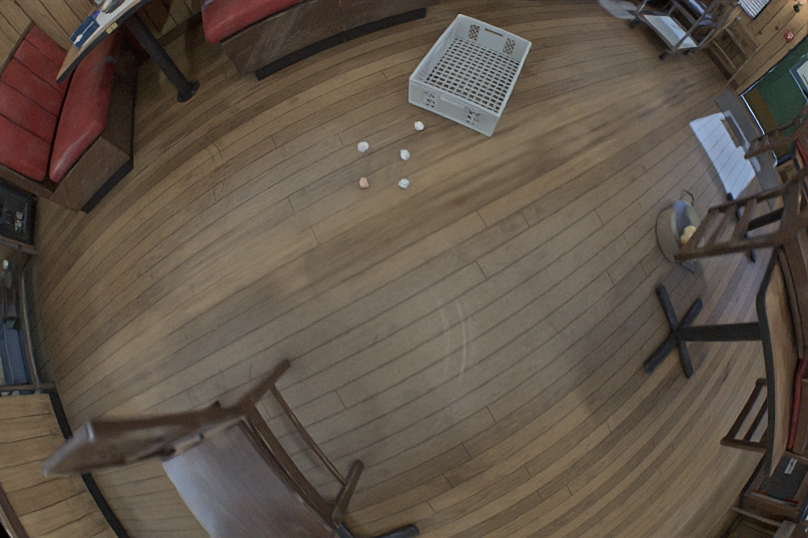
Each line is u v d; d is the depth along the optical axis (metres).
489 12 1.440
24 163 0.483
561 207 1.167
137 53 1.223
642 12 1.424
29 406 0.499
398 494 0.903
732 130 1.437
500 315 1.066
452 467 0.935
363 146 1.164
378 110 1.233
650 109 1.350
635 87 1.382
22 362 0.619
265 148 1.179
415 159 1.185
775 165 1.456
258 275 1.064
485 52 1.335
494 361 1.029
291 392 0.977
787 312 0.338
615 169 1.227
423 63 1.125
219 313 1.025
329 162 1.171
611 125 1.287
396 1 1.178
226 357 0.990
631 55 1.465
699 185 1.256
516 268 1.105
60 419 0.723
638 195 1.204
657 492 0.868
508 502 0.898
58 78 0.438
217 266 1.064
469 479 0.924
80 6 0.543
